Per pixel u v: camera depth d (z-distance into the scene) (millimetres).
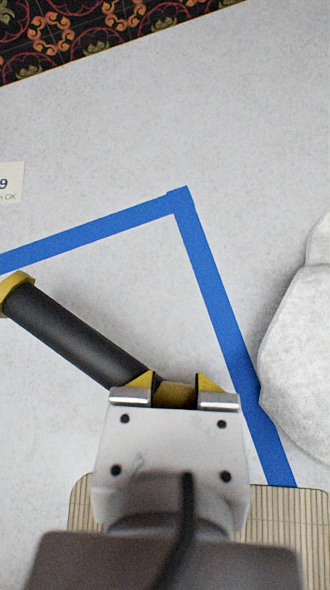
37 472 366
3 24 409
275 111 436
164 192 424
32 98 470
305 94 437
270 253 397
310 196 408
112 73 468
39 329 300
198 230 409
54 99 466
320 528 330
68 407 378
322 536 329
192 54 464
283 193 411
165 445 221
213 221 411
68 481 361
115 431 228
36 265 417
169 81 458
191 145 435
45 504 358
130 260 408
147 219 418
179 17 469
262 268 394
